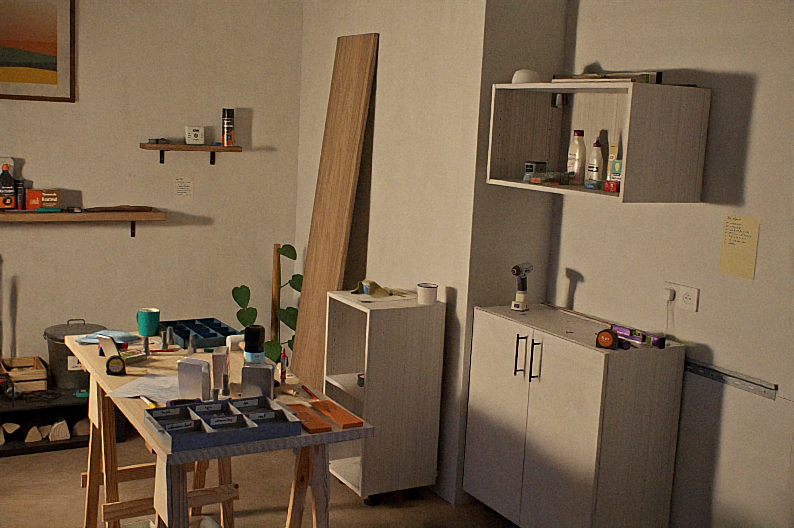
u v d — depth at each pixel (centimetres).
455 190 399.7
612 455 334.1
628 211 369.2
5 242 471.8
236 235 531.0
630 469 339.7
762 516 318.1
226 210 525.8
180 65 500.8
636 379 334.1
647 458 343.1
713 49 330.2
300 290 518.1
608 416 330.2
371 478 396.0
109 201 493.7
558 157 400.5
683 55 342.3
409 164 432.5
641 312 364.8
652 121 318.8
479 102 382.4
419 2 420.5
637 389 335.1
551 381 350.6
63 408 484.0
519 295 392.1
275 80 528.0
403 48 434.0
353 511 397.1
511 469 374.1
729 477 329.8
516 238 402.3
